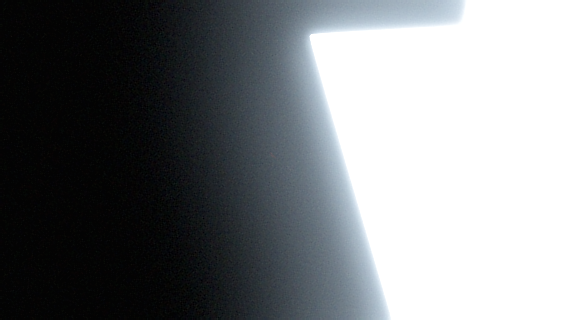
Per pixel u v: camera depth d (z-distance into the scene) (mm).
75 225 449
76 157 458
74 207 449
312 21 2561
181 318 758
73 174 450
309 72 1914
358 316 759
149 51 731
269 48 2256
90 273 476
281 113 1527
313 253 900
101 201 514
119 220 565
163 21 828
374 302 786
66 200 433
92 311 476
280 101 1624
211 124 1148
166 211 781
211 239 941
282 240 936
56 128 422
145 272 653
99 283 497
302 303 785
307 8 2514
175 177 856
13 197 350
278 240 936
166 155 800
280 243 928
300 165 1169
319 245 921
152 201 704
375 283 826
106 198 528
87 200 478
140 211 645
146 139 691
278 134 1278
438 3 2639
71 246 438
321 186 1055
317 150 1288
